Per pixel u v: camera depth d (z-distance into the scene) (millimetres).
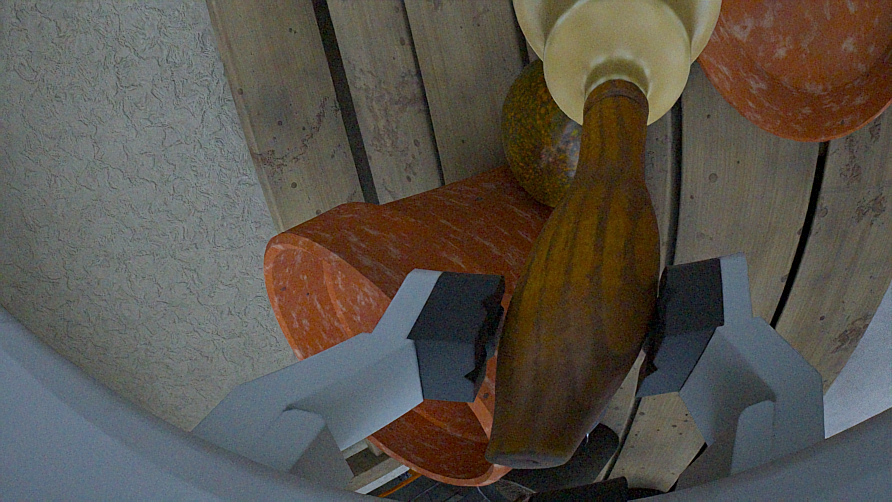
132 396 386
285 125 448
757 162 172
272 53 448
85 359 371
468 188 238
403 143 416
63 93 409
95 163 417
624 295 53
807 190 140
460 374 56
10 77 384
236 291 470
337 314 284
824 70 131
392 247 180
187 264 449
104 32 435
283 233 219
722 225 189
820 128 122
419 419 231
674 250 234
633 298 52
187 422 410
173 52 467
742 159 180
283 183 441
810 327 111
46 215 384
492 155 335
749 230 173
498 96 320
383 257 175
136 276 420
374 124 444
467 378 56
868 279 79
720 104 191
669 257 229
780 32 153
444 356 56
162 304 428
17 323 54
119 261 414
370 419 55
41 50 402
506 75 311
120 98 437
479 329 56
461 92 347
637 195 71
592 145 92
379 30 407
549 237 71
